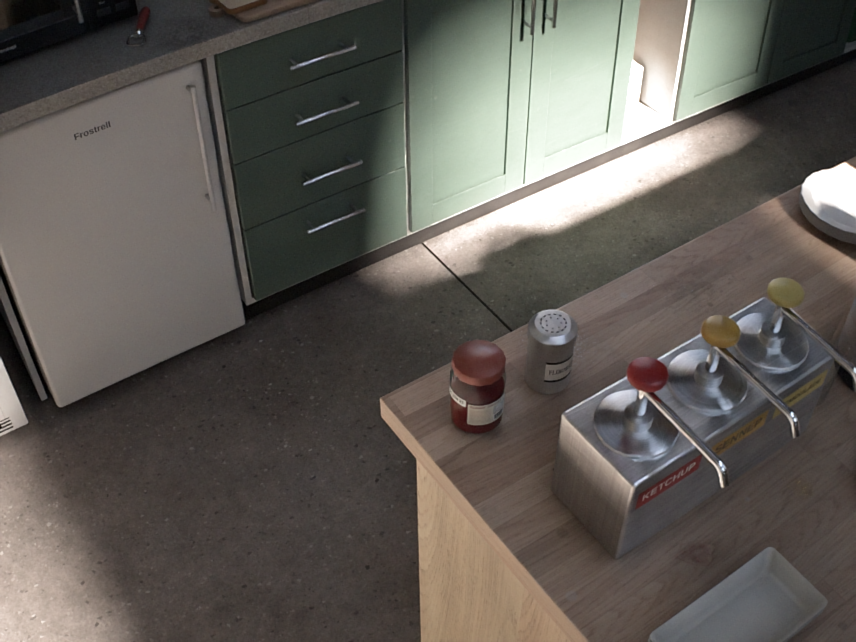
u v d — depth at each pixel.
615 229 3.047
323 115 2.353
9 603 2.122
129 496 2.343
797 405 1.234
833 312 1.482
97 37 2.101
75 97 1.970
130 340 2.488
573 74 2.847
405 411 1.349
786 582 1.126
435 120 2.646
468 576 1.412
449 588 1.508
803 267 1.555
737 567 1.169
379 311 2.794
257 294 2.638
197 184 2.328
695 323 1.466
